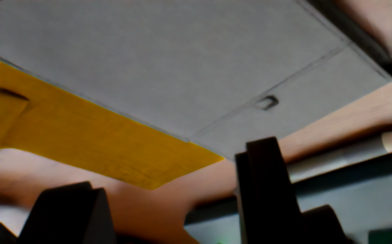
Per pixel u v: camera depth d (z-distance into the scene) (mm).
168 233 318
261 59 127
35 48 117
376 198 215
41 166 221
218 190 251
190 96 139
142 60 124
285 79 135
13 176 231
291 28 118
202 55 124
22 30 112
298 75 134
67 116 179
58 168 223
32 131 189
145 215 284
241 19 114
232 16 113
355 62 134
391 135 190
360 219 230
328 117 186
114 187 245
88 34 115
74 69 125
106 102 140
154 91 136
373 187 211
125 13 110
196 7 110
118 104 141
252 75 133
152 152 208
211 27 116
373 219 228
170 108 144
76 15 109
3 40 114
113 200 261
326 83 140
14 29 112
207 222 256
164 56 123
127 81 131
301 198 227
